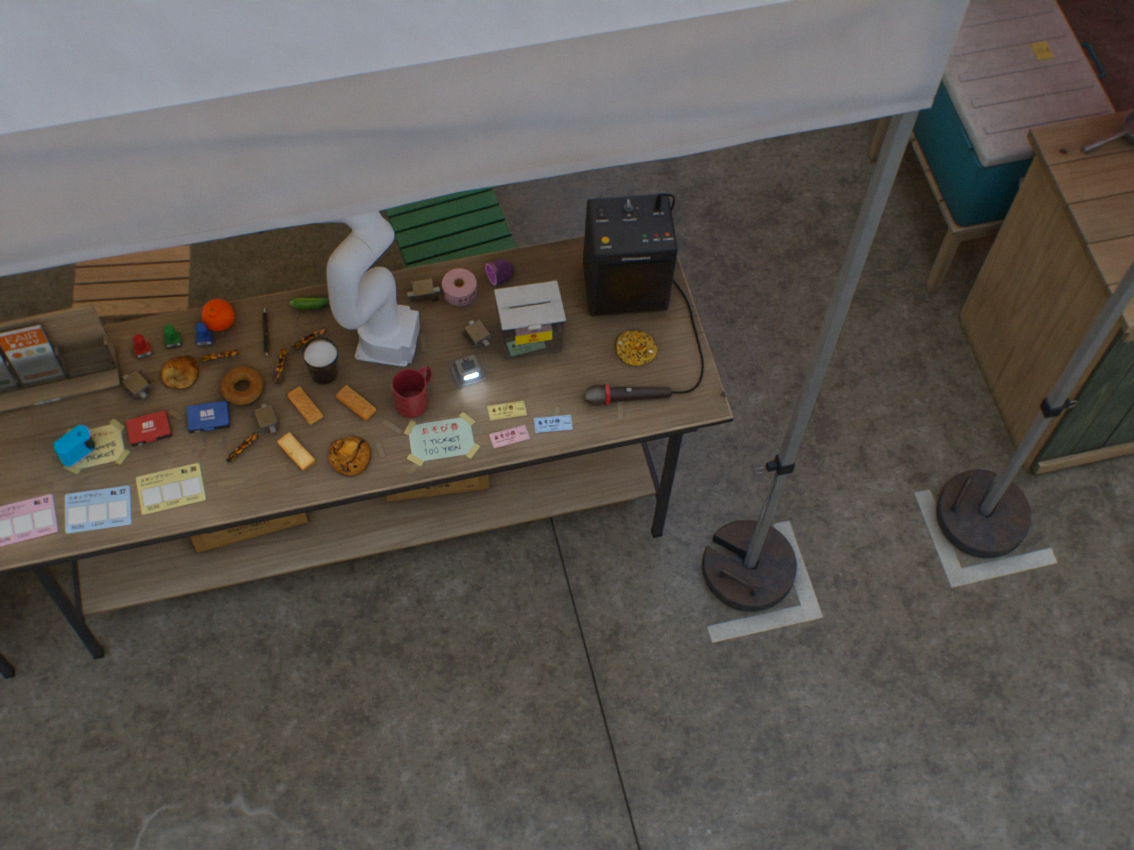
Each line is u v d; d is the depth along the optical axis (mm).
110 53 2049
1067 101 4172
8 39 2037
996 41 4268
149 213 2226
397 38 2095
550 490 4067
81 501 3467
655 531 4192
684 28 2160
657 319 3746
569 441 3575
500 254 3828
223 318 3634
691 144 2398
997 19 4308
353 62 2081
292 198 2272
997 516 4231
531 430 3587
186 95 2048
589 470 4099
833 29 2241
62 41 2044
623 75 2215
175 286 4079
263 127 2126
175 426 3568
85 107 2031
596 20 2129
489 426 3589
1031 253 4052
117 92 2039
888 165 2608
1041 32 4292
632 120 2313
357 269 3242
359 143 2205
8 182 2097
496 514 4029
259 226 2312
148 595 3893
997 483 4098
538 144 2309
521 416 3605
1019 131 4116
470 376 3620
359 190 2296
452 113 2194
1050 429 4147
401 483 3511
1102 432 4197
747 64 2263
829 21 2223
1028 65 4227
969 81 4198
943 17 2280
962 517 4227
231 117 2092
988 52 4251
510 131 2262
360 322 3416
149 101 2041
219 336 3690
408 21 2102
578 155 2358
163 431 3541
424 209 4223
